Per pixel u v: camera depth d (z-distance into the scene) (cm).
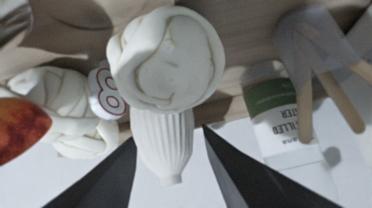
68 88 20.9
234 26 23.3
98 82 21.7
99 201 7.6
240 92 41.9
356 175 34.0
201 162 41.0
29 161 49.5
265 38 26.3
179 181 28.8
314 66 23.7
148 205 39.7
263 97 29.6
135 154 11.6
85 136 31.3
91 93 21.8
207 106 43.5
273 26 24.3
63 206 6.4
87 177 8.1
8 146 13.0
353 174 34.2
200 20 17.6
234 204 6.8
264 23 23.6
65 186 44.9
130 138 11.5
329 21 25.0
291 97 28.5
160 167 28.4
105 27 20.1
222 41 25.5
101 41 21.8
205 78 17.8
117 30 20.8
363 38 22.7
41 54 21.8
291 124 26.8
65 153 32.4
